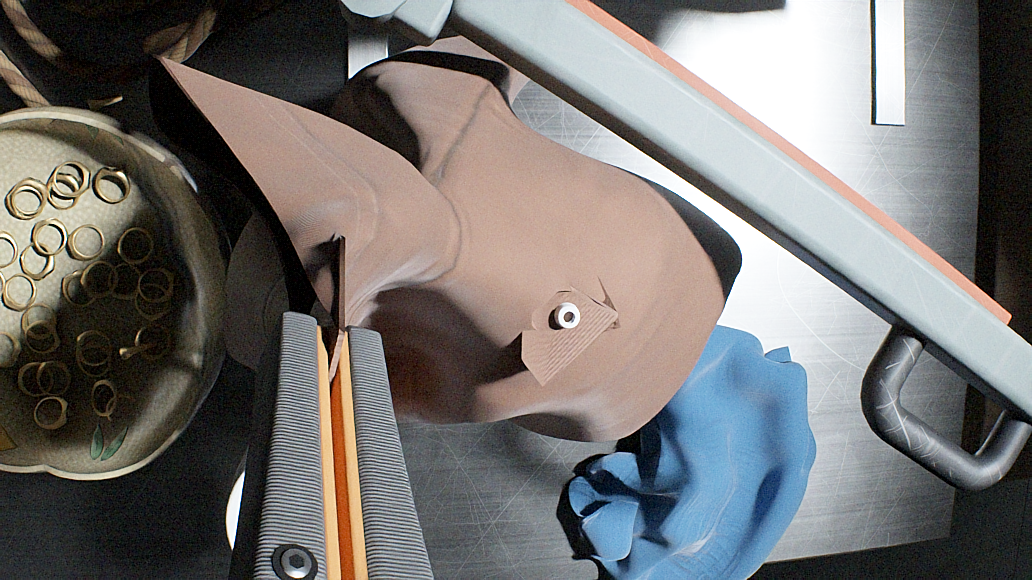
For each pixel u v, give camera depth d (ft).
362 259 0.339
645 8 1.570
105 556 1.570
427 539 1.659
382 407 0.262
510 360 0.746
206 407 1.559
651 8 1.571
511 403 0.800
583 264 0.734
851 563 5.124
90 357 1.483
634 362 0.874
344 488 0.237
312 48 1.494
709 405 1.684
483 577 1.688
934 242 1.729
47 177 1.420
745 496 1.739
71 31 1.423
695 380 1.656
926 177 1.705
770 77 1.624
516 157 0.758
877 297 0.955
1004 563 5.334
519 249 0.658
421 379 0.863
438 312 0.678
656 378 1.012
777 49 1.618
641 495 1.663
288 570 0.202
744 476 1.731
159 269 1.464
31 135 1.360
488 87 0.893
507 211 0.665
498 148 0.745
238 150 0.366
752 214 0.927
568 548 1.705
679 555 1.722
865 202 0.958
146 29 1.444
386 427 0.256
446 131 0.705
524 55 0.858
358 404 0.259
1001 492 5.235
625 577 1.659
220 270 1.426
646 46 0.895
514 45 0.852
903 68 1.649
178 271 1.480
